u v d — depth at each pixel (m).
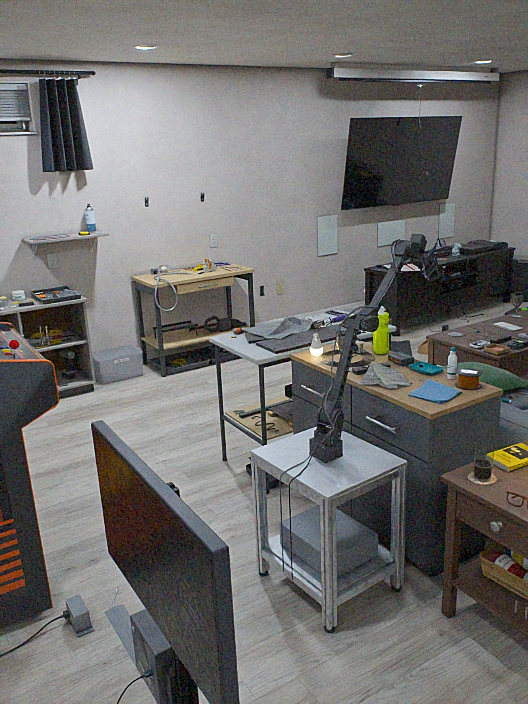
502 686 2.066
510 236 7.162
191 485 3.387
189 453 3.744
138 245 5.133
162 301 5.362
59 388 4.628
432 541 2.514
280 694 2.073
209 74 5.114
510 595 2.230
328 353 3.039
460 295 6.222
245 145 5.434
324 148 5.873
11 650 2.300
